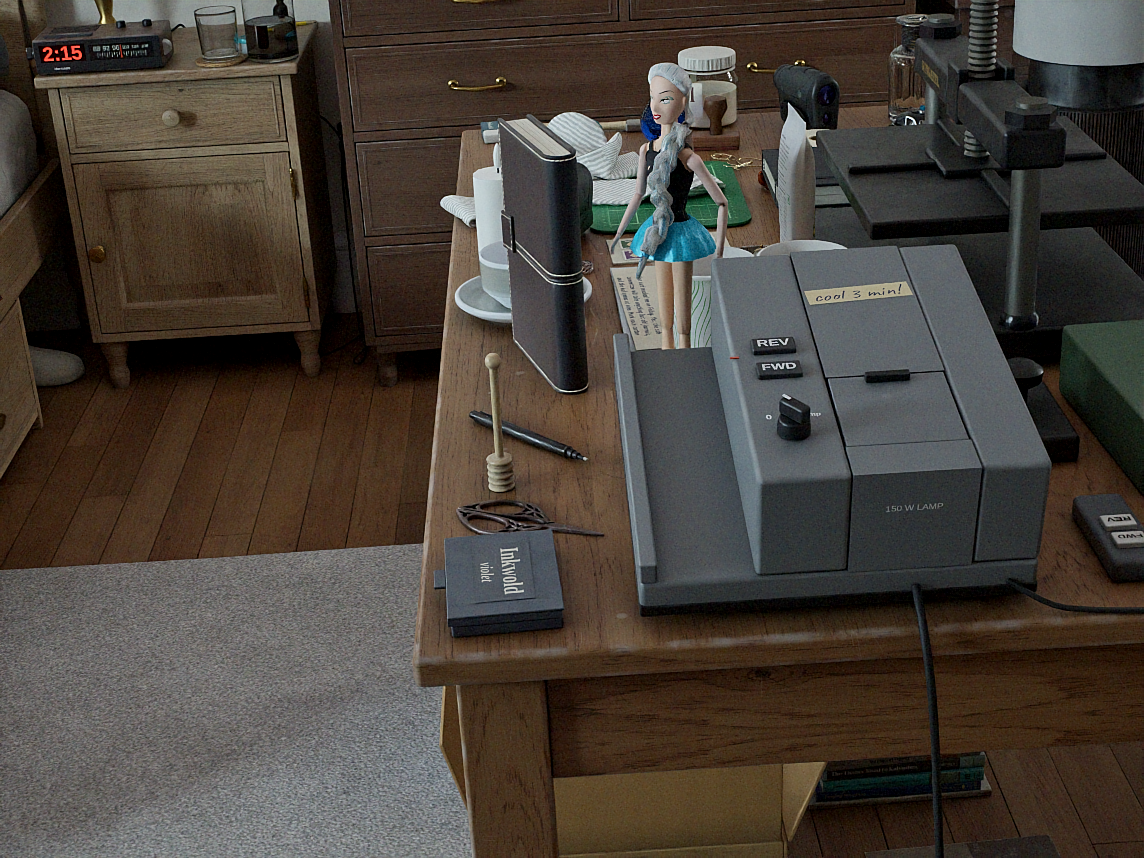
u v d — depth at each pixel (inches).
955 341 47.91
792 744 48.03
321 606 110.04
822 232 68.79
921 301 49.69
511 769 47.67
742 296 50.29
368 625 107.66
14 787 94.29
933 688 44.97
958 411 45.48
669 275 55.18
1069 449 53.00
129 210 137.21
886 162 63.62
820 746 48.09
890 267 51.25
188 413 138.87
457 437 57.06
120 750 96.92
